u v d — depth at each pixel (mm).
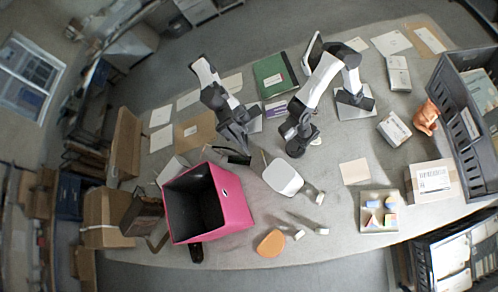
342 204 797
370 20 1924
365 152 829
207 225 993
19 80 1890
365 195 752
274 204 914
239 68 1304
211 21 3126
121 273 2074
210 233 721
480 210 708
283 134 703
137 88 3312
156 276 1867
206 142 1189
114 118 3330
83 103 2629
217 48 2741
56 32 2560
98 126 3171
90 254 2088
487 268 483
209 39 2918
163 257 1039
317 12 2272
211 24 3083
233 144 1114
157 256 1057
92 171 2482
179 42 3281
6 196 1339
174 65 3041
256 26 2599
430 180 599
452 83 557
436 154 683
